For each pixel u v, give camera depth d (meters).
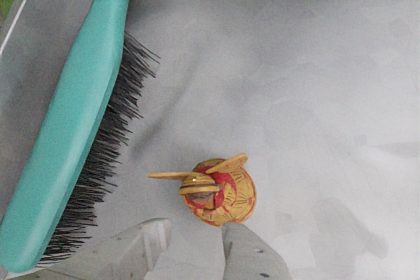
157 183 0.160
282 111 0.128
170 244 0.143
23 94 0.180
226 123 0.145
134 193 0.168
